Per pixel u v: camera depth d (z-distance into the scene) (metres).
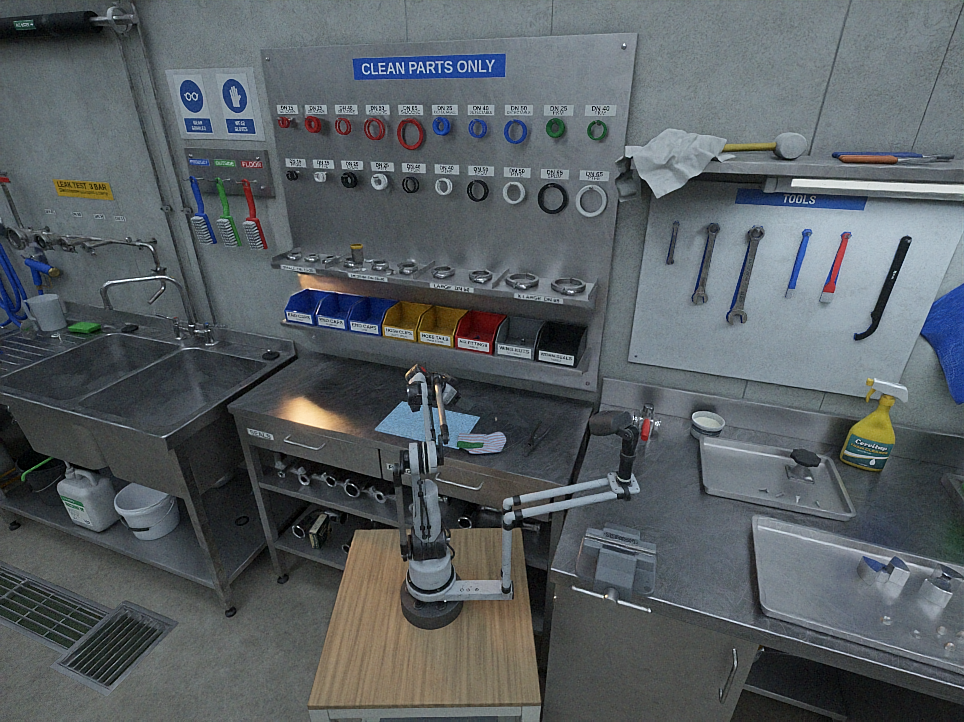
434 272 1.661
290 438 1.737
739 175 1.368
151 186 2.114
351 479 1.940
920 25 1.127
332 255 1.855
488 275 1.632
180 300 2.349
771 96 1.272
